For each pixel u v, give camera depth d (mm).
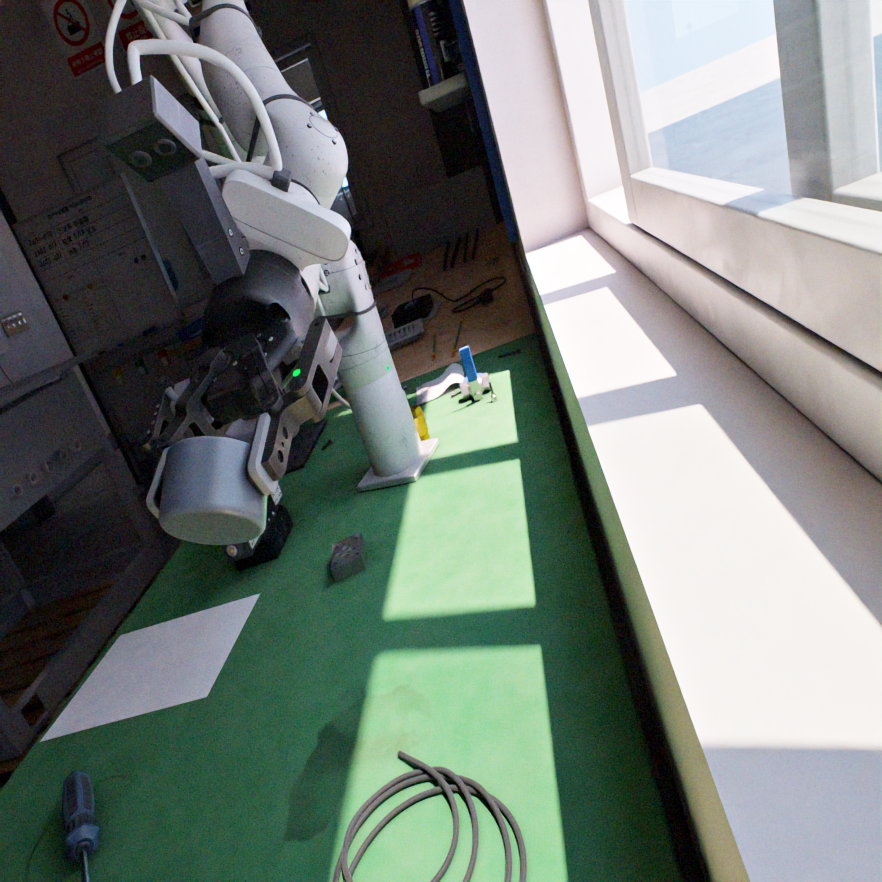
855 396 324
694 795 338
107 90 4128
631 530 368
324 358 388
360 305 958
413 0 1404
